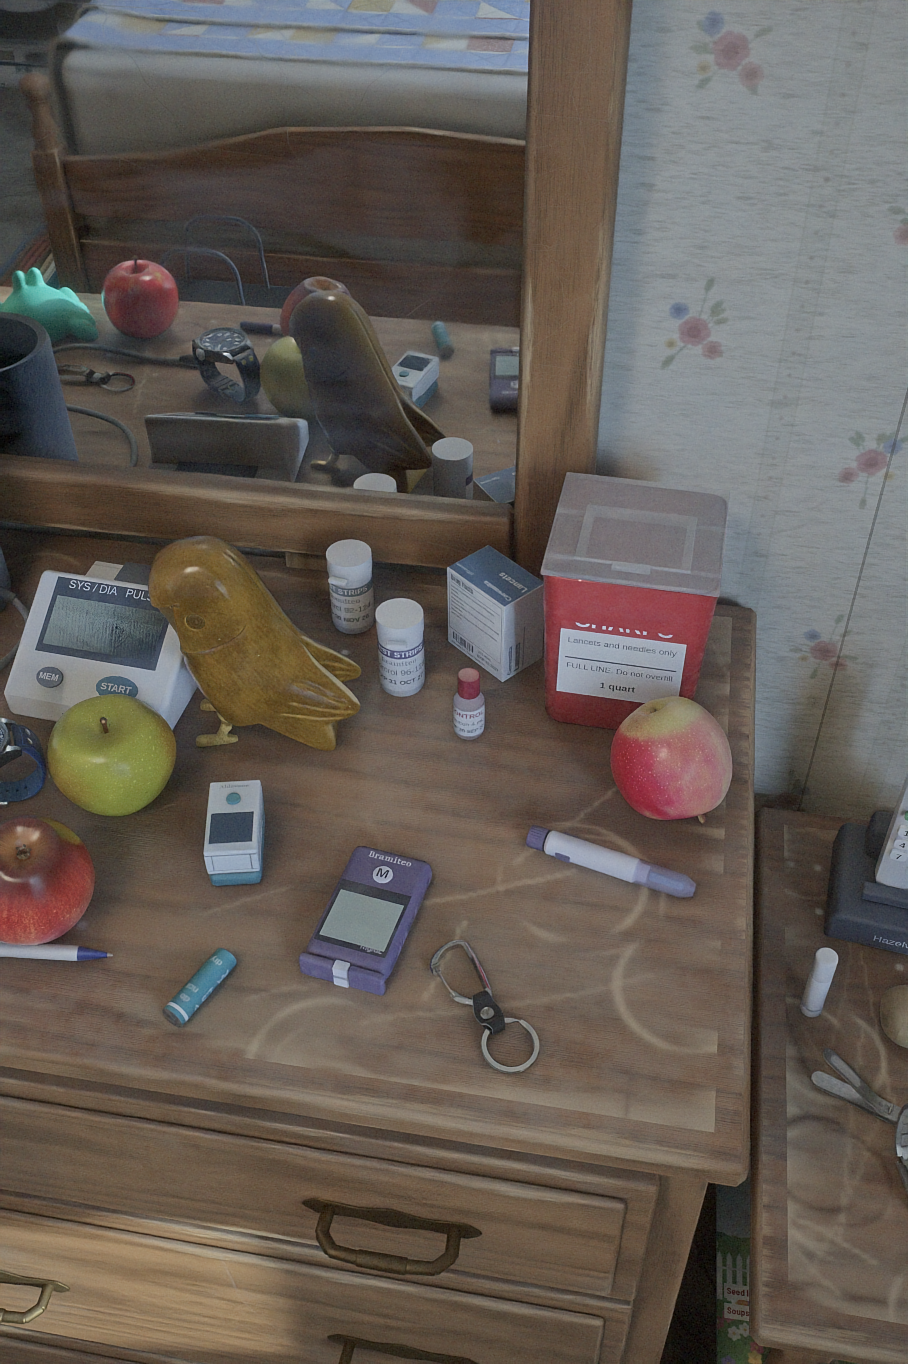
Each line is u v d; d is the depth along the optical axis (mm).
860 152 774
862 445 904
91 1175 808
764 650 1042
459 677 864
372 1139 729
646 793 802
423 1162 732
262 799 829
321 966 744
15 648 958
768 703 1080
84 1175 810
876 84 747
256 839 788
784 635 1029
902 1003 925
